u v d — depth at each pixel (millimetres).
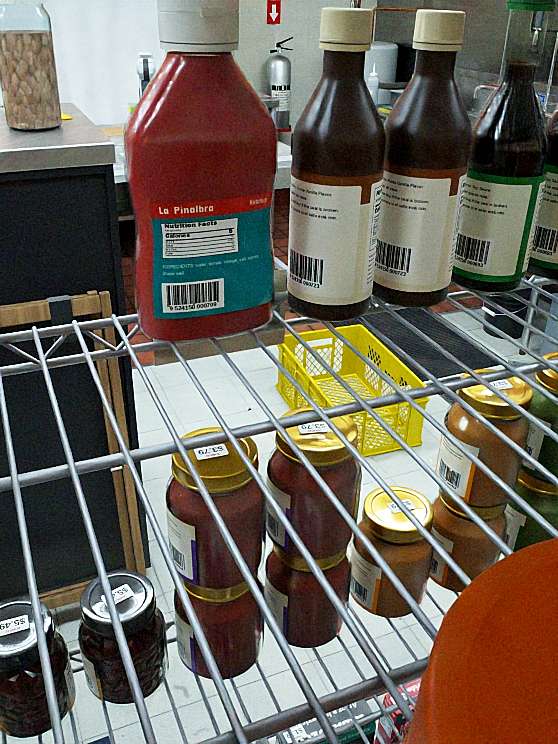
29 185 1425
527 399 551
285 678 1802
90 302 1557
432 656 74
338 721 724
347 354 3123
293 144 414
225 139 366
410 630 1946
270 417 354
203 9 333
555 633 77
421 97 413
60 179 1444
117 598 513
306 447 488
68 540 1897
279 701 1743
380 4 4963
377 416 356
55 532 1867
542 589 83
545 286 3979
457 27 397
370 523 581
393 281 464
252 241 404
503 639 76
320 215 414
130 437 1819
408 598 252
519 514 649
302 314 453
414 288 462
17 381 1619
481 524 288
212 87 354
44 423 1699
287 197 5459
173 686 1772
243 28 4722
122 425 1692
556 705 69
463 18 398
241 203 388
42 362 396
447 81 412
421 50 409
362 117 392
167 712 1708
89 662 514
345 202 408
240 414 2887
